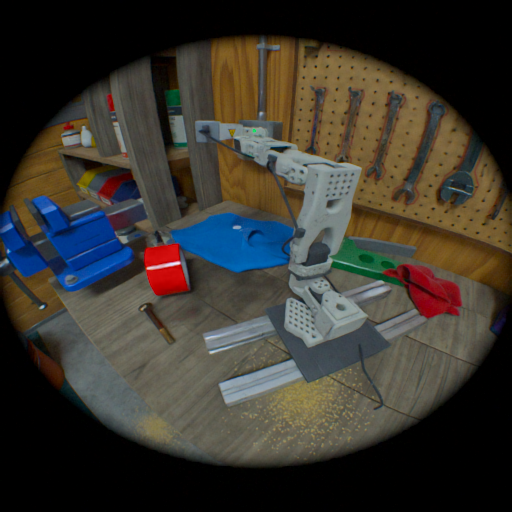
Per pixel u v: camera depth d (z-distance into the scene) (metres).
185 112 0.569
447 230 0.424
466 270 0.466
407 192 0.436
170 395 0.267
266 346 0.333
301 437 0.227
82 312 0.373
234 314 0.383
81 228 0.341
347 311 0.267
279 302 0.406
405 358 0.310
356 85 0.367
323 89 0.405
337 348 0.294
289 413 0.252
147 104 0.464
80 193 1.027
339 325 0.251
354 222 0.577
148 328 0.354
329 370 0.268
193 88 0.526
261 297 0.416
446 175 0.373
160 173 0.587
